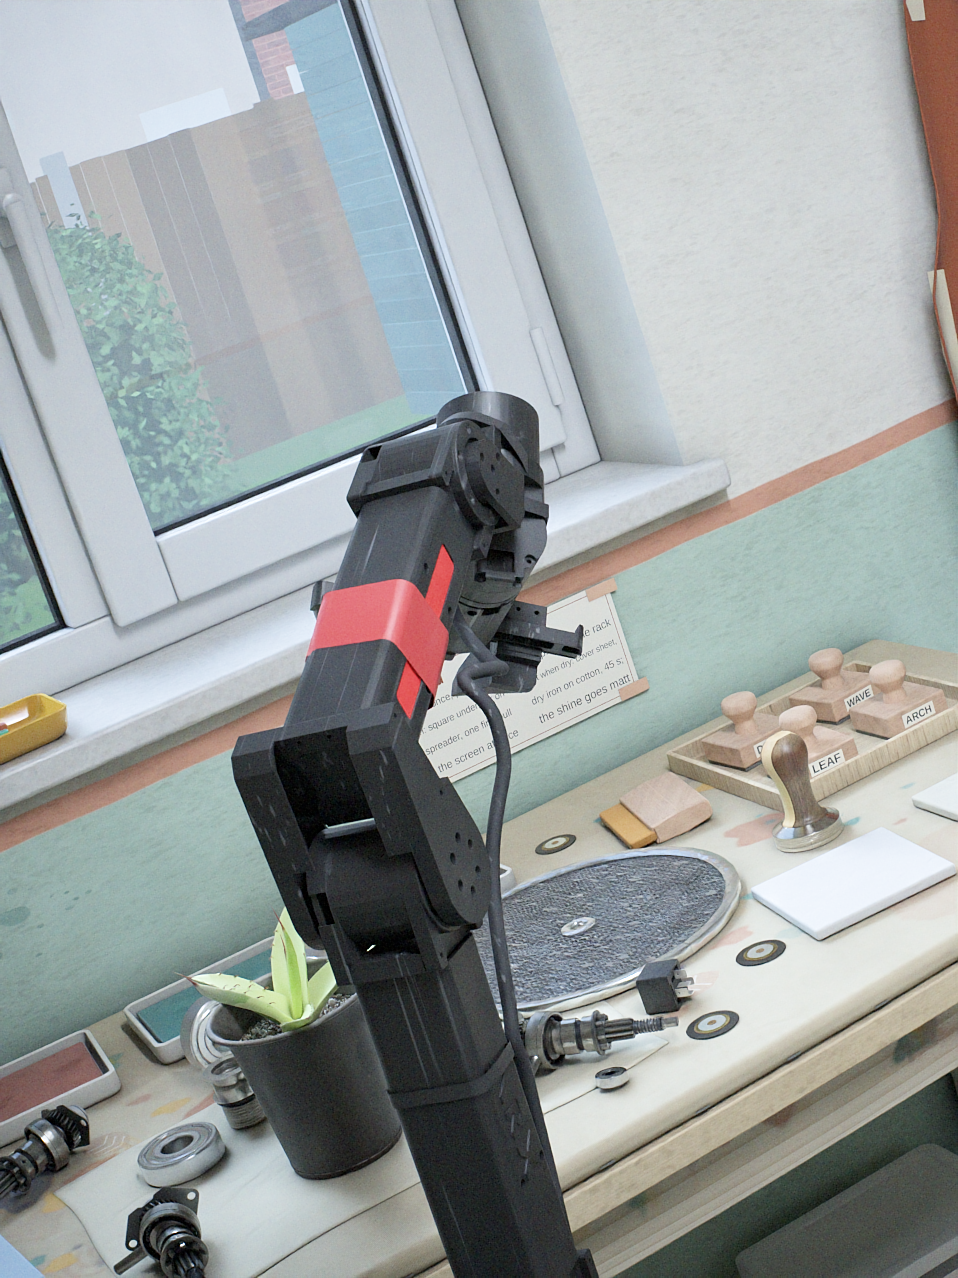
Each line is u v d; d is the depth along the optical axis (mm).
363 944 1008
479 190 2097
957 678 1973
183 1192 1348
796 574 2127
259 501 2002
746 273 2079
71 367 1902
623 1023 1436
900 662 1877
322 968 1413
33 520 1914
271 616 1973
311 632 1861
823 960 1492
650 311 2028
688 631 2068
